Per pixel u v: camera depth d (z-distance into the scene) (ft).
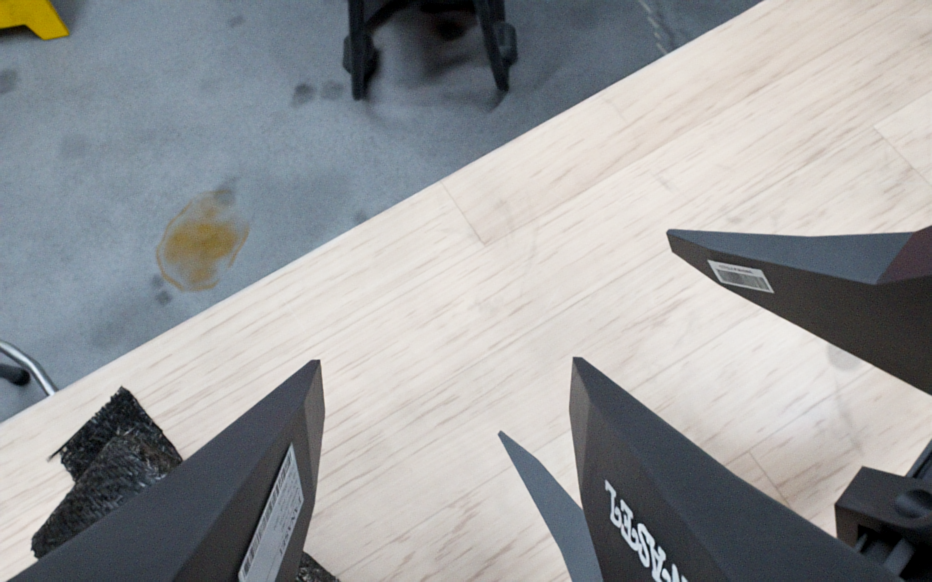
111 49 4.966
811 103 1.076
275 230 4.394
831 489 0.879
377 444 0.928
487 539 0.879
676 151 1.059
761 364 0.939
